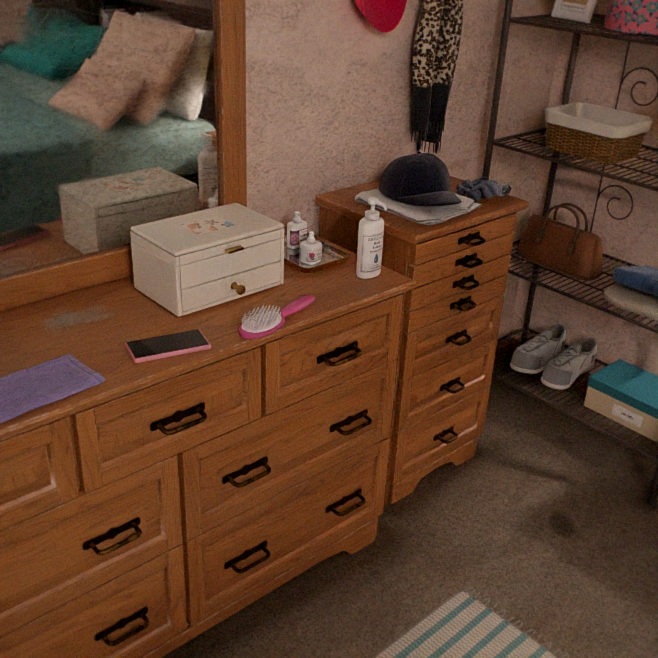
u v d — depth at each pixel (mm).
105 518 1571
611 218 2768
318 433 1915
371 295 1834
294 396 1805
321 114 2151
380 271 1955
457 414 2480
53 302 1737
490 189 2194
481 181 2307
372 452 2094
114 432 1505
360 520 2178
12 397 1392
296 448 1881
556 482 2553
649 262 2709
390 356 1988
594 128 2335
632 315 2814
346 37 2109
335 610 2056
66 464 1457
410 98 2354
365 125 2274
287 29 1976
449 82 2327
